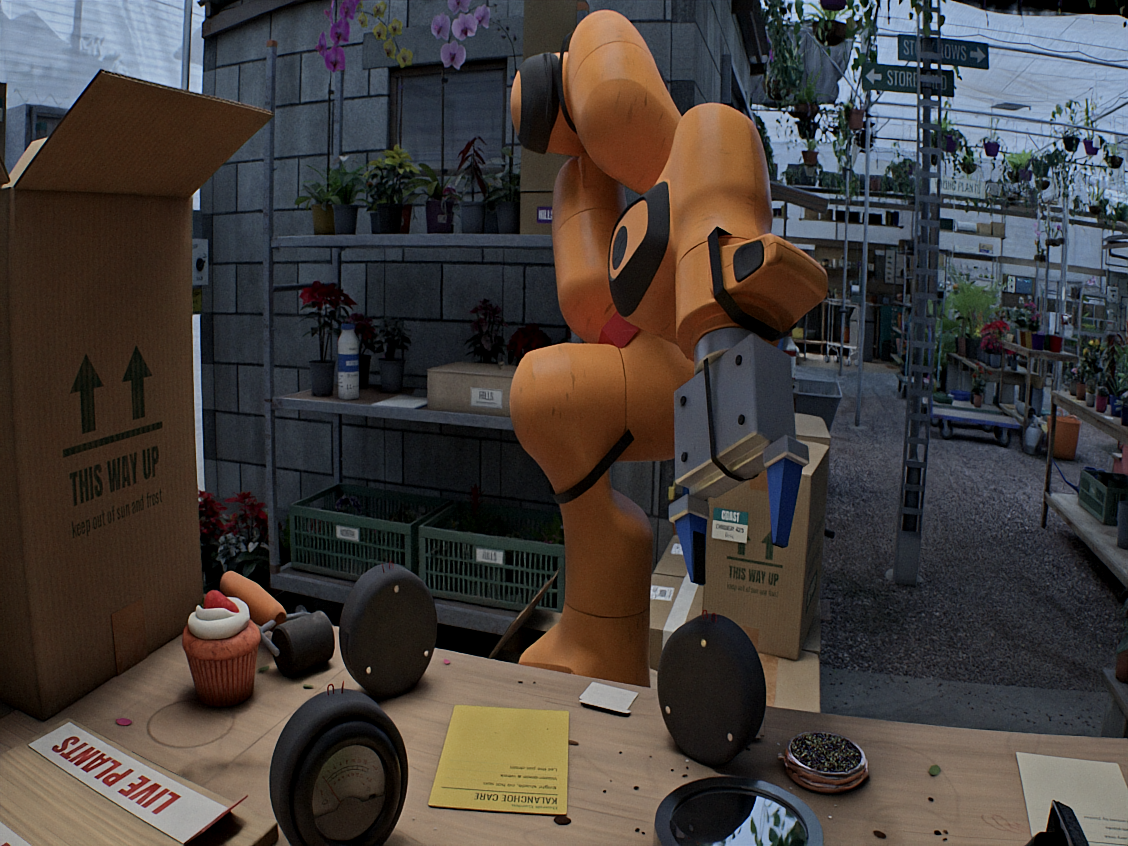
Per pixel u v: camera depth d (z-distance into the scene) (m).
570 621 1.020
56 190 0.627
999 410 8.582
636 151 0.891
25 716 0.640
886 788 0.615
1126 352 4.531
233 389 4.144
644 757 0.670
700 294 0.642
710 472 0.640
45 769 0.551
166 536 0.810
